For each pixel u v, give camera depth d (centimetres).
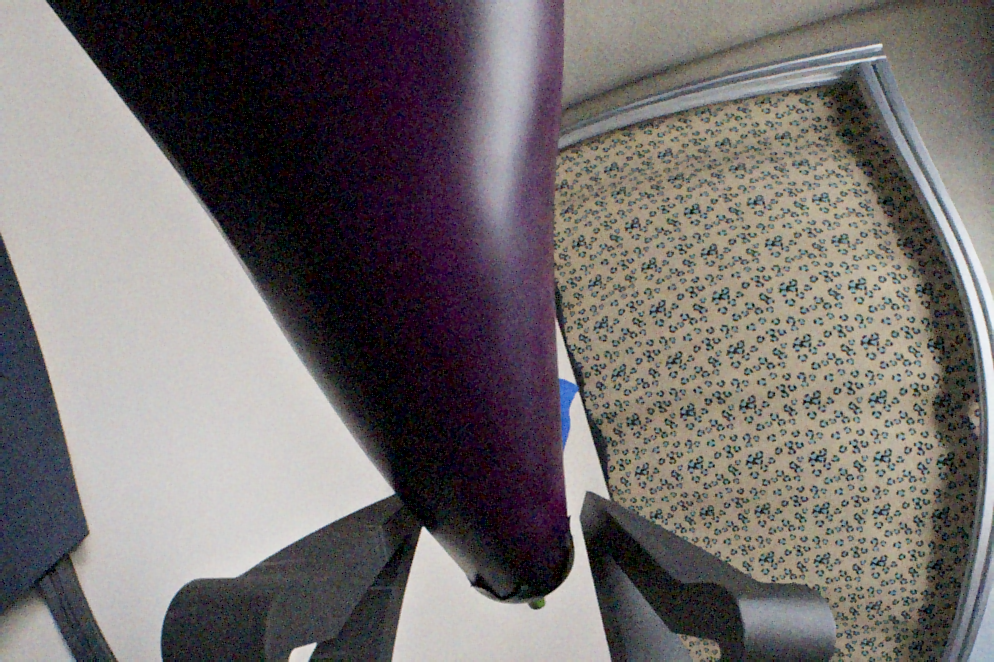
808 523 60.5
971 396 34.5
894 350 35.1
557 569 10.1
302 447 23.3
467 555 8.1
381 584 7.5
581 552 63.7
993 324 21.6
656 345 48.0
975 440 38.5
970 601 50.1
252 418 17.8
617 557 8.8
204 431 14.0
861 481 51.0
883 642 69.5
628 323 45.2
